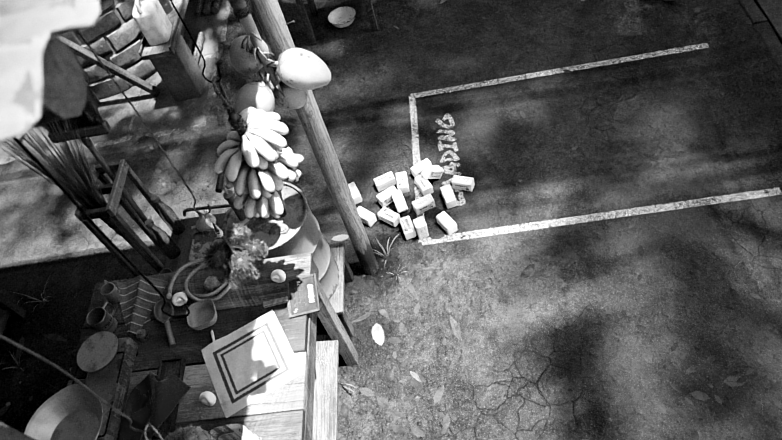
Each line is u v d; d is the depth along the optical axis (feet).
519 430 8.441
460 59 13.035
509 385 8.825
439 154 11.607
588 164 10.823
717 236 9.563
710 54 11.786
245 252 4.682
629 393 8.451
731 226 9.616
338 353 8.727
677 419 8.145
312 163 12.089
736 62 11.463
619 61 12.130
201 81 14.021
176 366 6.830
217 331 7.041
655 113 11.204
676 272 9.345
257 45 5.923
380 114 12.527
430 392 8.983
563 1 13.499
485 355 9.152
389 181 11.257
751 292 8.949
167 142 13.255
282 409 6.350
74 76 1.454
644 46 12.239
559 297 9.467
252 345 6.843
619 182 10.483
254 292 7.256
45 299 11.174
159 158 13.008
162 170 12.777
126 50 13.996
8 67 1.014
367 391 9.164
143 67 14.458
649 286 9.296
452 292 9.864
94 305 7.590
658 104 11.312
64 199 12.825
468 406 8.761
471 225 10.541
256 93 6.037
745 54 11.487
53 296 11.367
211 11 15.690
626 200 10.250
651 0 12.983
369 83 13.136
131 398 6.683
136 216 9.311
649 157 10.666
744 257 9.280
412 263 10.321
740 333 8.639
